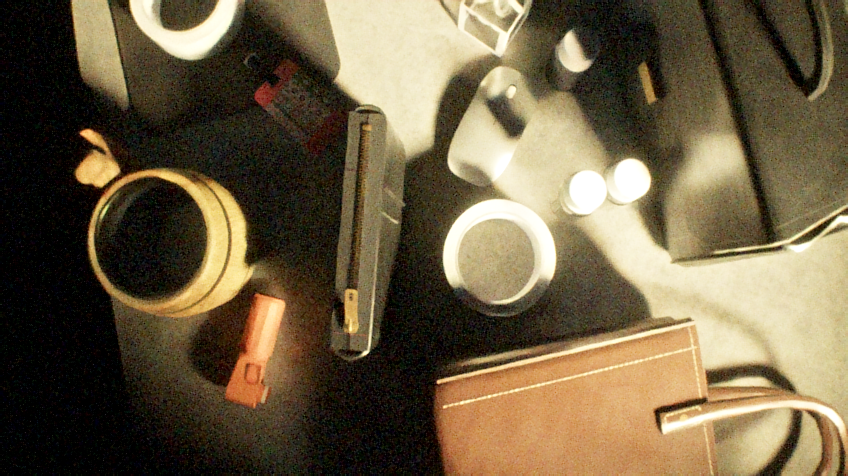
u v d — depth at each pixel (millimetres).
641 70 650
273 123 763
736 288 747
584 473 635
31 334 1565
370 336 632
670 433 649
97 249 621
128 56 766
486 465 628
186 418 753
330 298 755
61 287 1567
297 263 757
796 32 512
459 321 751
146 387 755
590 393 643
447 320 752
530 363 642
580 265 751
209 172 762
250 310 735
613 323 748
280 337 754
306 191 759
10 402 1560
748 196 529
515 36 762
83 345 1562
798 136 510
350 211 635
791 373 742
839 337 743
